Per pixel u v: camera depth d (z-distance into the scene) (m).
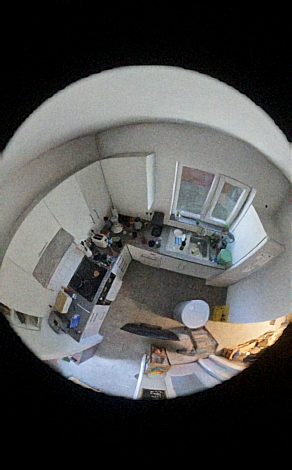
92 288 1.257
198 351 0.675
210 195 1.349
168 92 0.098
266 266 0.848
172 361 0.901
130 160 0.935
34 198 0.582
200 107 0.167
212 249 1.614
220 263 1.405
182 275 2.233
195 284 2.068
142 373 0.416
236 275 1.290
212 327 1.337
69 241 0.804
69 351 0.345
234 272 1.239
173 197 1.641
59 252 0.716
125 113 0.337
